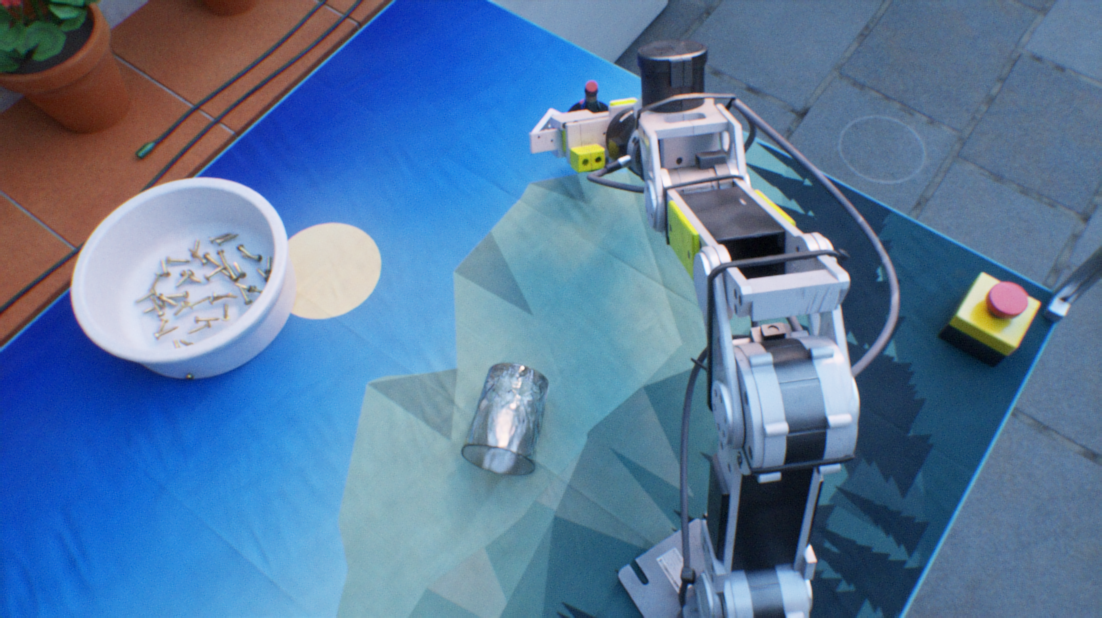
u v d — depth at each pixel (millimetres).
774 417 489
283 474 892
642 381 929
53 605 836
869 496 862
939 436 889
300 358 955
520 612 820
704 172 685
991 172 2164
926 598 1683
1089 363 1908
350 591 834
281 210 1051
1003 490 1780
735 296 492
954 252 994
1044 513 1756
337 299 989
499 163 1075
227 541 860
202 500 881
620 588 827
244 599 833
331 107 1127
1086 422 1844
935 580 1698
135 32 1369
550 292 985
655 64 709
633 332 957
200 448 908
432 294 988
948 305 961
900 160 2188
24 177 1237
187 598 835
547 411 916
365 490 881
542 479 881
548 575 835
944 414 901
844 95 2295
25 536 869
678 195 653
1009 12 2421
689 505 863
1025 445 1824
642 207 1037
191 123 1275
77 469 901
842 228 1014
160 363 871
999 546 1726
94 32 1158
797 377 495
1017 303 872
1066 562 1708
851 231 1011
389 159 1083
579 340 955
